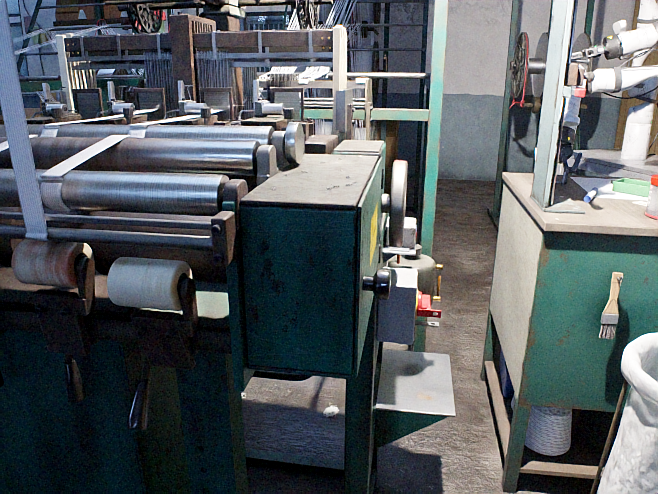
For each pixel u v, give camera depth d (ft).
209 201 1.594
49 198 1.689
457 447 5.195
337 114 3.040
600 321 3.851
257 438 5.331
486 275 9.687
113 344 2.223
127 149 1.995
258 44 3.000
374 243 2.225
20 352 2.337
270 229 1.620
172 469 2.769
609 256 3.774
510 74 12.011
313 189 1.746
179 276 1.616
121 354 2.233
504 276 5.276
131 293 1.593
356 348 1.710
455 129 17.952
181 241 1.554
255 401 5.945
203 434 2.360
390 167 14.008
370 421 3.141
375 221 2.209
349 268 1.616
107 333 1.865
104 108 8.271
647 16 5.738
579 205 4.227
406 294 3.040
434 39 4.829
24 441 2.526
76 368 2.136
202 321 2.231
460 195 16.051
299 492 4.627
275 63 3.068
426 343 7.243
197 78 3.153
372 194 1.965
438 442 5.271
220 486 2.448
